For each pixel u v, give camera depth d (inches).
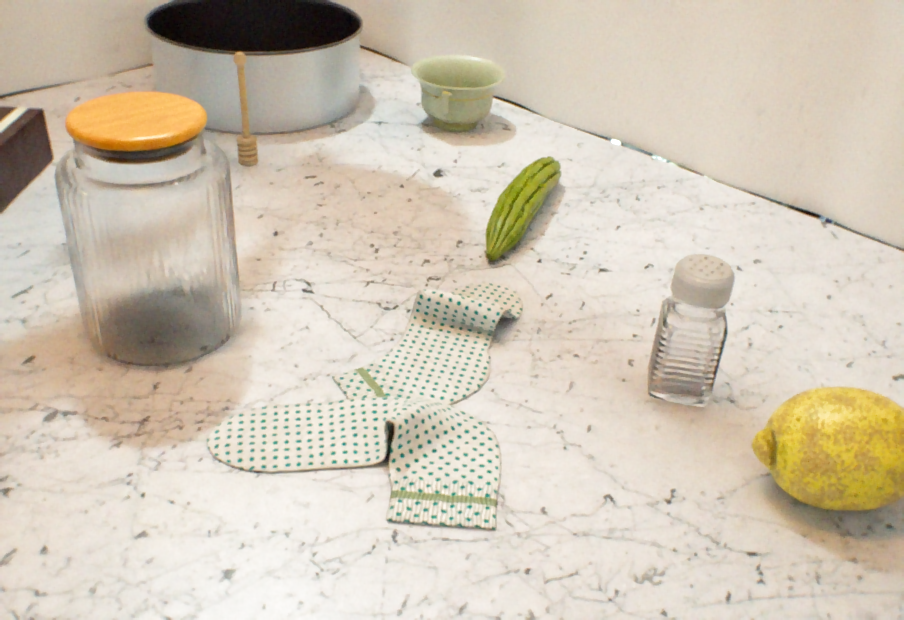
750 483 22.39
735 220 34.45
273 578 19.09
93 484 21.04
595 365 26.12
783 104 34.43
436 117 39.53
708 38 35.57
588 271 30.58
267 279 28.94
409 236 31.87
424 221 32.87
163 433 22.63
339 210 33.19
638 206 34.96
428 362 25.60
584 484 22.01
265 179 34.97
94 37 42.16
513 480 21.98
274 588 18.88
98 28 42.14
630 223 33.72
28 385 23.86
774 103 34.62
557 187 35.95
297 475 21.68
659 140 38.84
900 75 31.26
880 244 33.51
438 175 36.21
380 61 47.49
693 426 24.09
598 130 40.70
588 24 38.88
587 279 30.14
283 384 24.54
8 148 31.71
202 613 18.26
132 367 24.76
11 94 101.26
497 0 41.88
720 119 36.38
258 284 28.66
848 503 20.58
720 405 24.92
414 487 21.45
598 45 38.97
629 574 19.76
